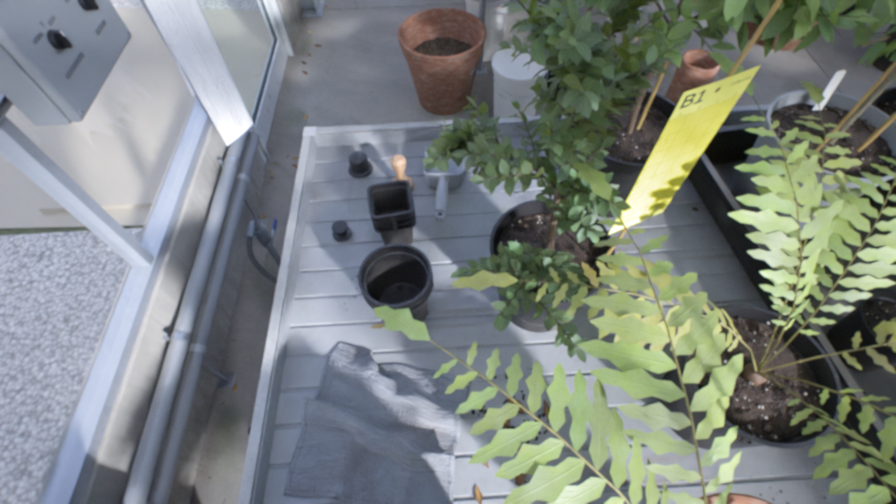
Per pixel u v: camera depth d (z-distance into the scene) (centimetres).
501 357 85.4
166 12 112.0
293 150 223.8
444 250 98.8
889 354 74.1
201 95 129.1
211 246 146.1
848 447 75.6
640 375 39.2
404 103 241.4
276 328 84.6
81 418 107.3
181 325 130.0
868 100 76.9
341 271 96.4
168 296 135.1
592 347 41.6
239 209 167.1
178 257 141.3
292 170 216.4
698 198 105.3
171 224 140.2
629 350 40.4
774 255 52.9
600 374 40.3
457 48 225.5
